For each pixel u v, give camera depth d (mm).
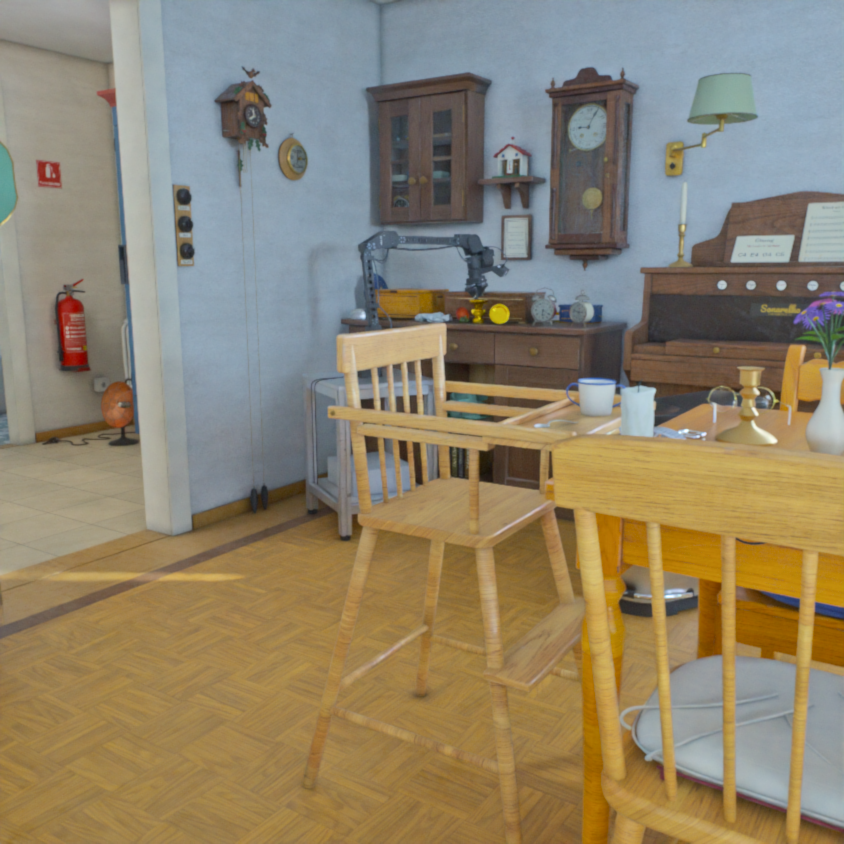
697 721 1020
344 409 1505
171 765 1768
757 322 2968
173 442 3212
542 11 3557
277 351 3654
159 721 1938
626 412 1158
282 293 3643
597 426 1348
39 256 4905
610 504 844
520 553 3053
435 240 3404
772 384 2810
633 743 1050
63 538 3242
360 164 3997
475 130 3731
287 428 3758
